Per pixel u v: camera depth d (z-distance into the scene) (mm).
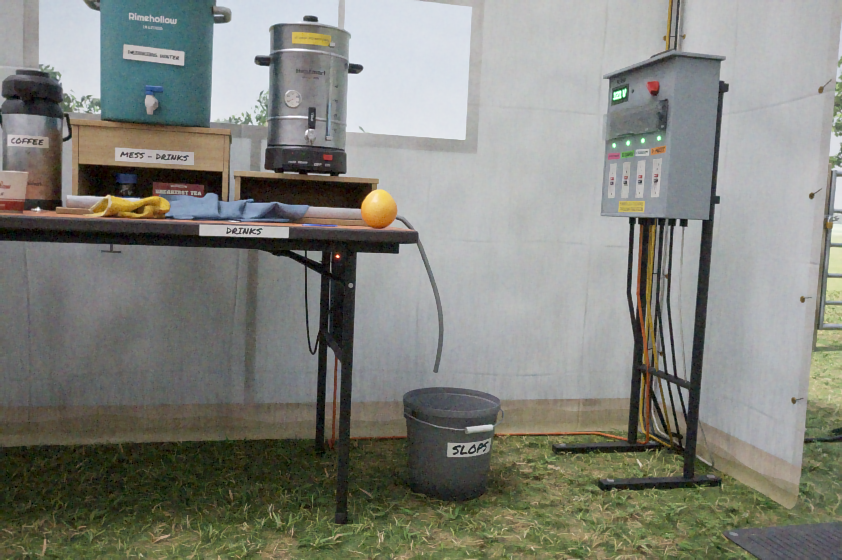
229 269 2487
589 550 1781
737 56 2448
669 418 2770
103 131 1996
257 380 2542
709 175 2174
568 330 2792
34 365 2377
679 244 2736
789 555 1818
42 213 1791
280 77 2085
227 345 2509
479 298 2699
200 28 2026
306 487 2129
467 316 2695
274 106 2105
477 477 2092
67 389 2406
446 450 2047
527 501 2101
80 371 2410
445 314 2675
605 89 2739
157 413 2476
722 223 2499
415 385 2673
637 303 2569
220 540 1769
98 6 2104
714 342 2524
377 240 1748
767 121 2298
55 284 2369
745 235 2382
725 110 2497
